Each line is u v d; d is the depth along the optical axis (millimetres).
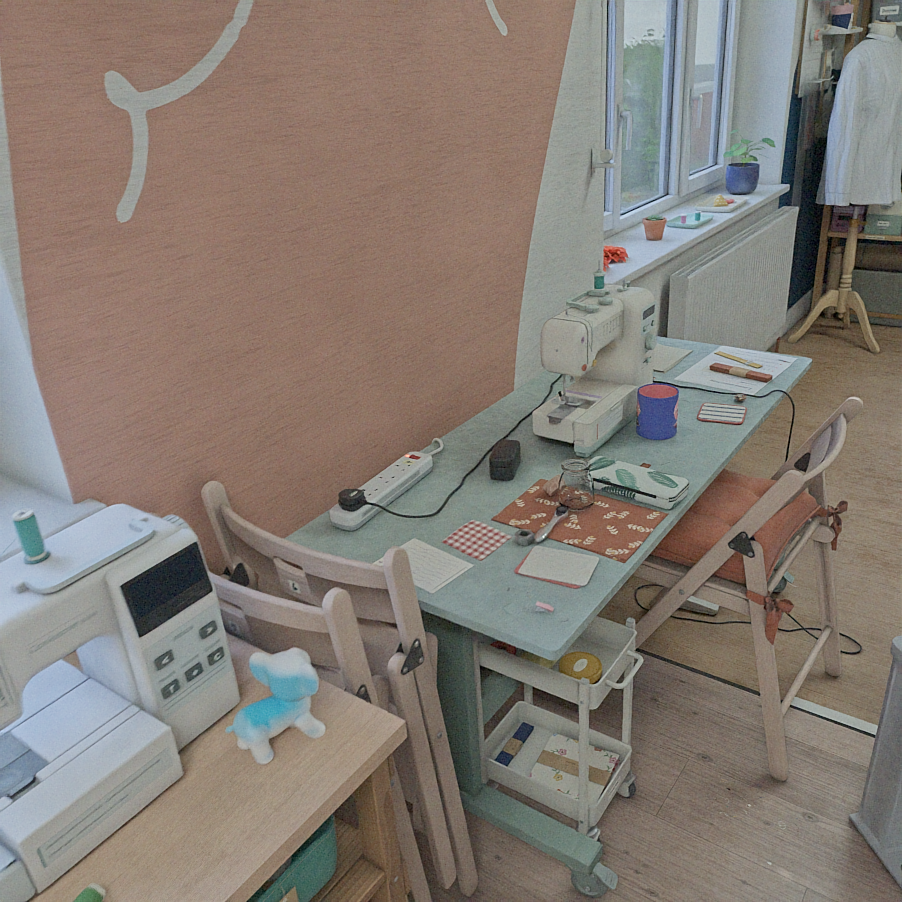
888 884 1670
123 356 1333
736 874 1712
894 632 2345
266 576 1454
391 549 1243
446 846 1566
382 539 1564
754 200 3679
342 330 1734
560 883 1720
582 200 2450
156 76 1278
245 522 1421
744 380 2134
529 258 2277
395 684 1321
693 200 3771
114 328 1310
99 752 978
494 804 1750
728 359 2273
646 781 1938
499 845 1811
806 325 4423
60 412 1266
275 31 1439
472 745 1706
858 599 2487
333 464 1799
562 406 1844
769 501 1655
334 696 1164
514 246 2203
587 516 1585
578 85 2295
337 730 1105
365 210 1714
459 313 2063
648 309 1891
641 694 2192
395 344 1885
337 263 1681
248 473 1604
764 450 3383
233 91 1396
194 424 1475
